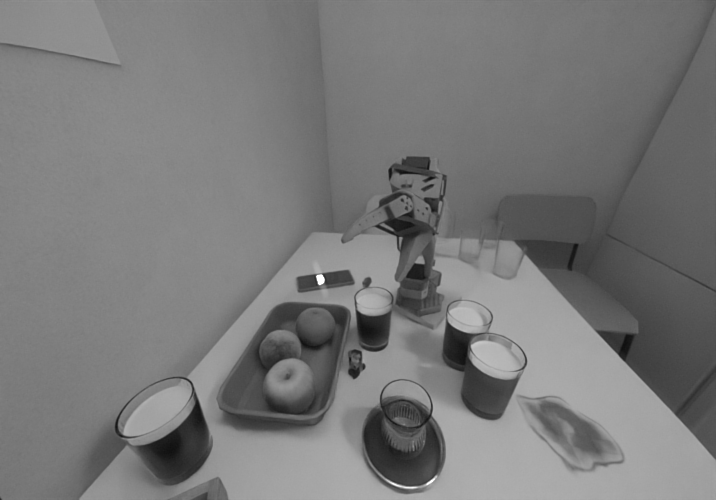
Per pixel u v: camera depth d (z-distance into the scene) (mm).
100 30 343
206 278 541
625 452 355
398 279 283
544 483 325
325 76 1184
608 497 315
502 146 1192
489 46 1047
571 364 474
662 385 980
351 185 1392
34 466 308
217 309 580
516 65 1059
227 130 579
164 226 439
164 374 458
